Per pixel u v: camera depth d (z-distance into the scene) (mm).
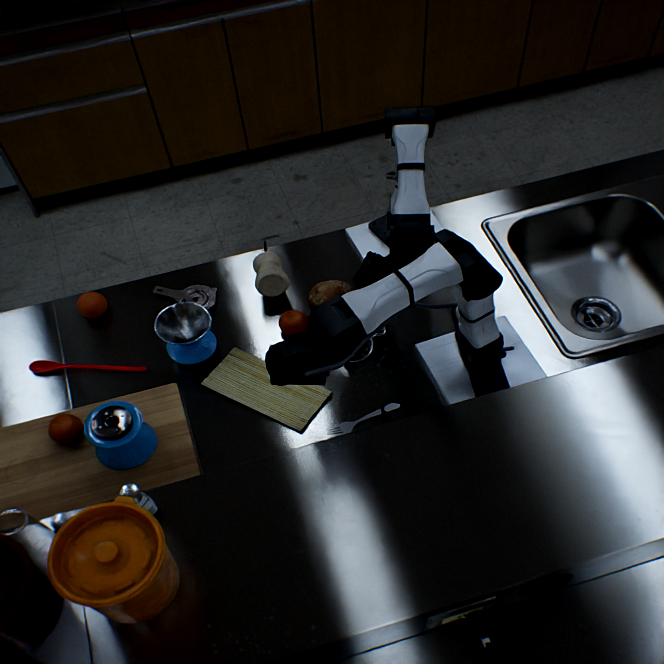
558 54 3347
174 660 1215
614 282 2019
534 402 1448
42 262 3118
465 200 1956
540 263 2051
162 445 1549
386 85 3215
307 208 3222
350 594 1260
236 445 1589
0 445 1566
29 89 2771
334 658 1322
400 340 1719
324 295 1729
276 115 3179
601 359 1666
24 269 3101
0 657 1230
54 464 1536
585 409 1434
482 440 1408
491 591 1253
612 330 1934
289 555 1302
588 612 1367
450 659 1333
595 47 3375
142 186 3343
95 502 1485
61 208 3289
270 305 1793
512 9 3085
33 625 1179
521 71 3366
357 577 1275
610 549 1282
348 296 1254
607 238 2056
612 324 1945
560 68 3417
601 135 3392
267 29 2845
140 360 1721
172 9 2678
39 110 2868
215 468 1561
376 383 1658
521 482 1358
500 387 1608
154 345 1743
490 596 1274
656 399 1439
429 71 3220
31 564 1168
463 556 1287
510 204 1941
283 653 1213
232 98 3049
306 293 1808
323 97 3173
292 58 2977
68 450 1552
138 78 2859
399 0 2904
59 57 2704
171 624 1246
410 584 1265
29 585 1118
